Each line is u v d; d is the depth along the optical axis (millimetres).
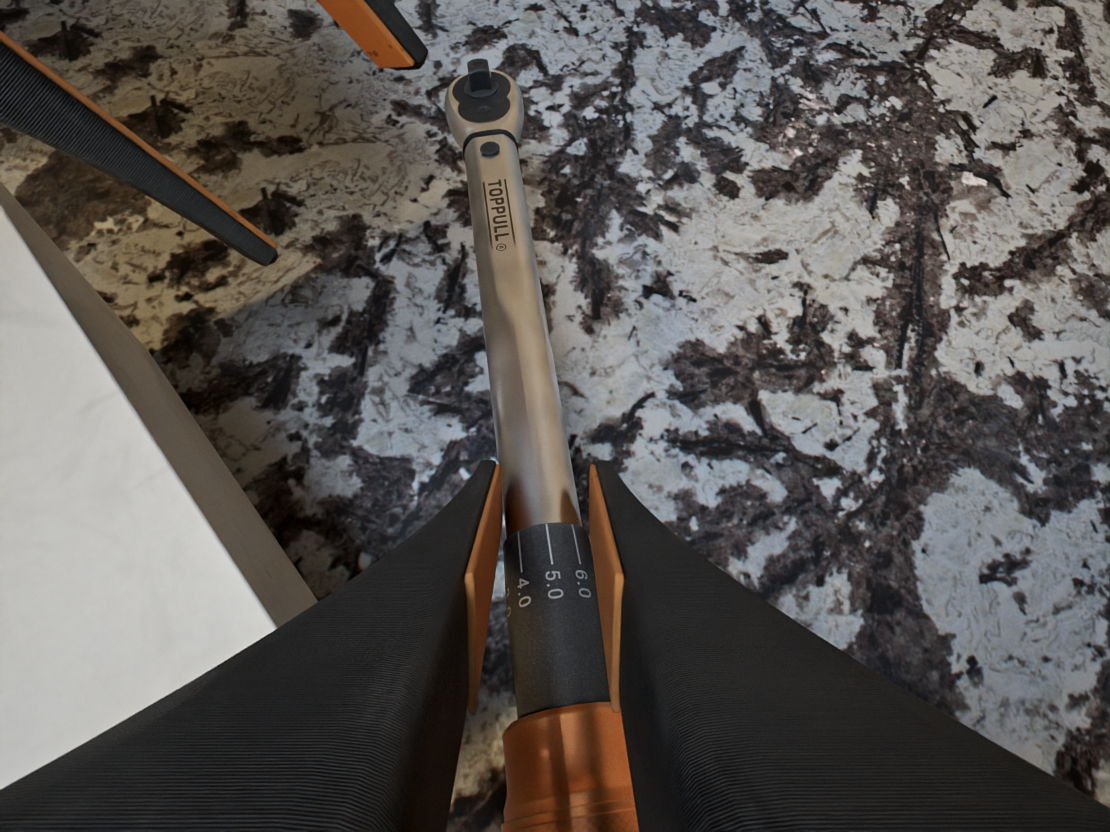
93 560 110
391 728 60
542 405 159
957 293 278
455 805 191
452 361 242
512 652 135
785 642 73
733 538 229
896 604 227
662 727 64
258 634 109
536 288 181
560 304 255
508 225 191
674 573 91
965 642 224
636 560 96
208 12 290
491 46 301
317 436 226
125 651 106
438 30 301
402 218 262
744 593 85
